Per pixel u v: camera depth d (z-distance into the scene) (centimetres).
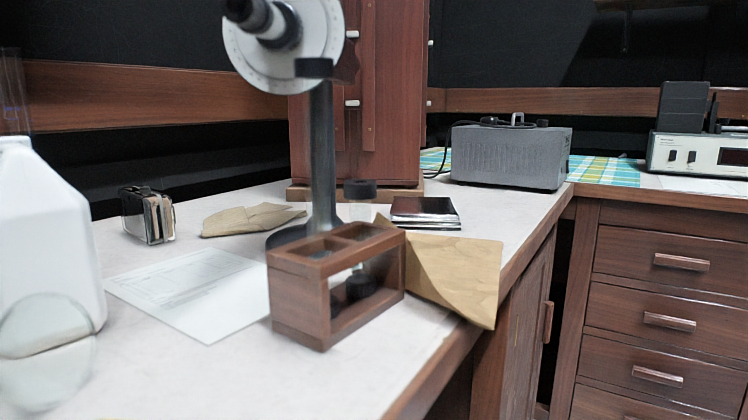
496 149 93.8
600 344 113.7
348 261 33.6
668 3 131.8
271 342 34.4
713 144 109.2
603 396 116.2
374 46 75.0
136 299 41.5
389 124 79.1
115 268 49.7
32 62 55.2
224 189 96.7
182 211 76.3
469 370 79.0
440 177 111.7
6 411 26.0
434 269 49.4
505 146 92.5
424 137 87.4
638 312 107.1
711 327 99.4
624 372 112.0
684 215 97.8
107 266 50.3
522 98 162.9
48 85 57.2
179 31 81.9
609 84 154.3
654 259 100.5
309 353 32.9
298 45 36.8
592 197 104.6
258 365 31.4
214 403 27.3
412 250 39.9
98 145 71.9
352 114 79.4
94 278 34.0
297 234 54.6
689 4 132.1
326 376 30.1
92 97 62.3
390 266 41.1
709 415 103.5
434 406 85.0
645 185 101.8
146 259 52.7
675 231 99.5
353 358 32.3
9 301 29.7
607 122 157.3
